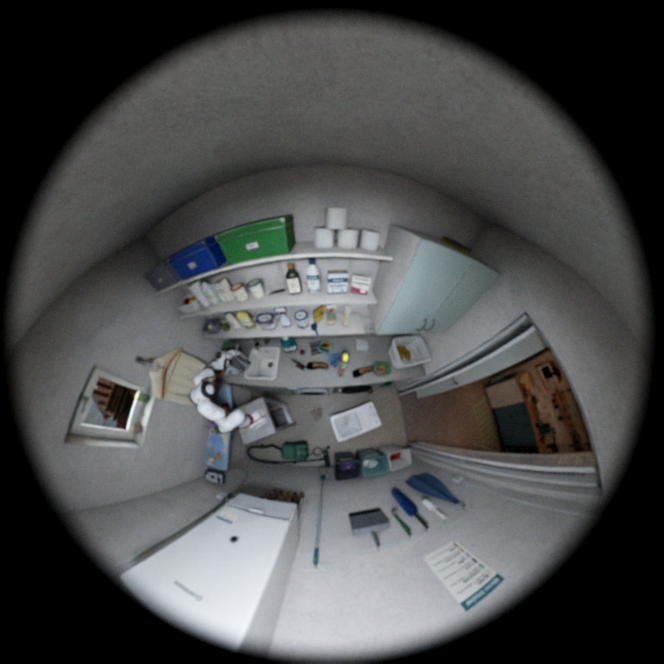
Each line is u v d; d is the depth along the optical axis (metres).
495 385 1.464
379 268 0.801
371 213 0.513
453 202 0.348
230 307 0.754
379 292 0.851
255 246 0.450
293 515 0.296
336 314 1.194
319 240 0.519
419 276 0.510
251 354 1.393
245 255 0.476
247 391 1.827
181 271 0.433
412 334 1.554
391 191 0.395
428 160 0.129
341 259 0.770
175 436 0.490
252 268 0.758
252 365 1.385
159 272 0.376
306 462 1.343
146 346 0.424
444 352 0.999
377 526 0.273
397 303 0.673
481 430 1.254
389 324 0.846
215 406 0.594
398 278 0.589
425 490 0.468
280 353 1.419
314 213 0.516
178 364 0.648
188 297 0.772
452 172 0.130
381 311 0.846
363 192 0.419
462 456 0.557
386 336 1.572
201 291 0.665
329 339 1.539
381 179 0.351
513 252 0.258
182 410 0.649
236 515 0.200
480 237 0.444
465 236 0.495
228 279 0.791
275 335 1.049
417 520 0.249
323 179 0.367
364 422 1.396
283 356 1.398
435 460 0.822
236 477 0.749
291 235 0.522
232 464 0.993
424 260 0.436
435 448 0.965
